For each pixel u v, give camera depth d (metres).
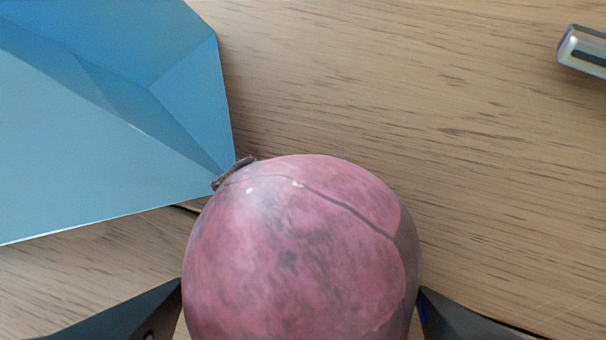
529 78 0.153
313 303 0.091
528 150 0.148
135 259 0.182
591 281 0.135
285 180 0.105
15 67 0.077
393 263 0.100
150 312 0.098
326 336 0.092
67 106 0.093
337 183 0.106
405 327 0.108
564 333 0.135
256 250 0.094
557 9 0.155
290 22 0.184
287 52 0.182
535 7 0.157
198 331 0.102
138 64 0.149
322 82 0.175
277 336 0.091
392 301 0.099
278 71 0.181
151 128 0.124
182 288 0.111
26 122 0.097
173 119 0.157
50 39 0.115
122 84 0.136
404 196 0.157
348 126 0.168
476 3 0.164
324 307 0.091
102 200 0.162
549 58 0.152
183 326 0.170
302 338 0.091
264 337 0.092
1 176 0.123
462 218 0.150
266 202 0.101
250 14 0.191
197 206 0.179
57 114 0.096
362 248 0.096
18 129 0.099
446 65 0.162
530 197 0.145
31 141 0.106
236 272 0.094
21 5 0.108
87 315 0.183
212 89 0.179
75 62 0.110
